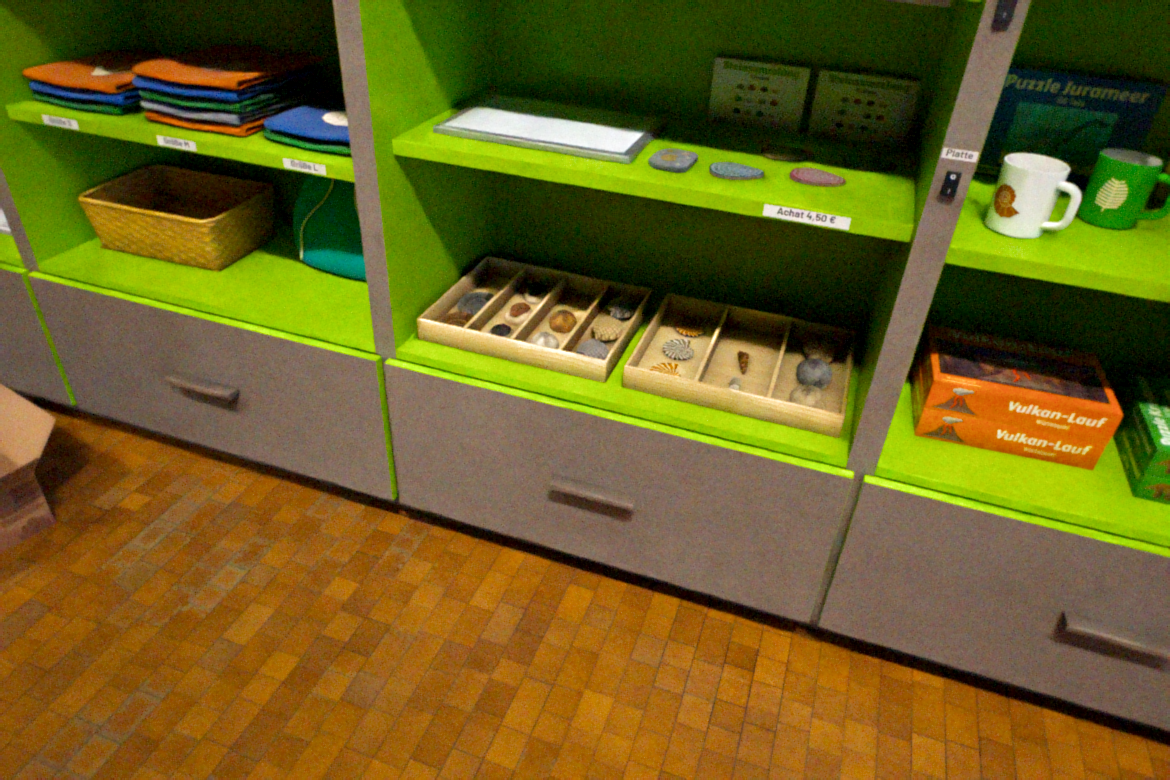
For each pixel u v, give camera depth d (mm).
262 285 1629
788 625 1537
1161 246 1110
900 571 1302
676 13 1397
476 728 1329
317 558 1622
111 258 1697
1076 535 1160
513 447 1449
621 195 1612
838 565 1339
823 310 1596
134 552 1613
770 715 1375
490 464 1493
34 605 1493
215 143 1404
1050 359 1314
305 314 1540
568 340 1429
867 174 1244
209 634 1458
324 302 1583
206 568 1587
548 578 1607
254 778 1242
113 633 1450
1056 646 1276
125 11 1722
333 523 1706
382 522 1716
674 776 1276
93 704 1333
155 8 1750
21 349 1808
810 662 1469
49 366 1806
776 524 1338
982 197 1240
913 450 1274
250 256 1736
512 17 1497
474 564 1629
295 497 1767
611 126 1349
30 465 1509
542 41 1502
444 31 1358
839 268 1540
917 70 1319
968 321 1510
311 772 1254
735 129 1413
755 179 1201
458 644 1466
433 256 1505
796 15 1336
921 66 1314
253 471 1832
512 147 1272
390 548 1655
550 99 1520
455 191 1530
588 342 1430
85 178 1722
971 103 934
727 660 1464
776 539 1355
